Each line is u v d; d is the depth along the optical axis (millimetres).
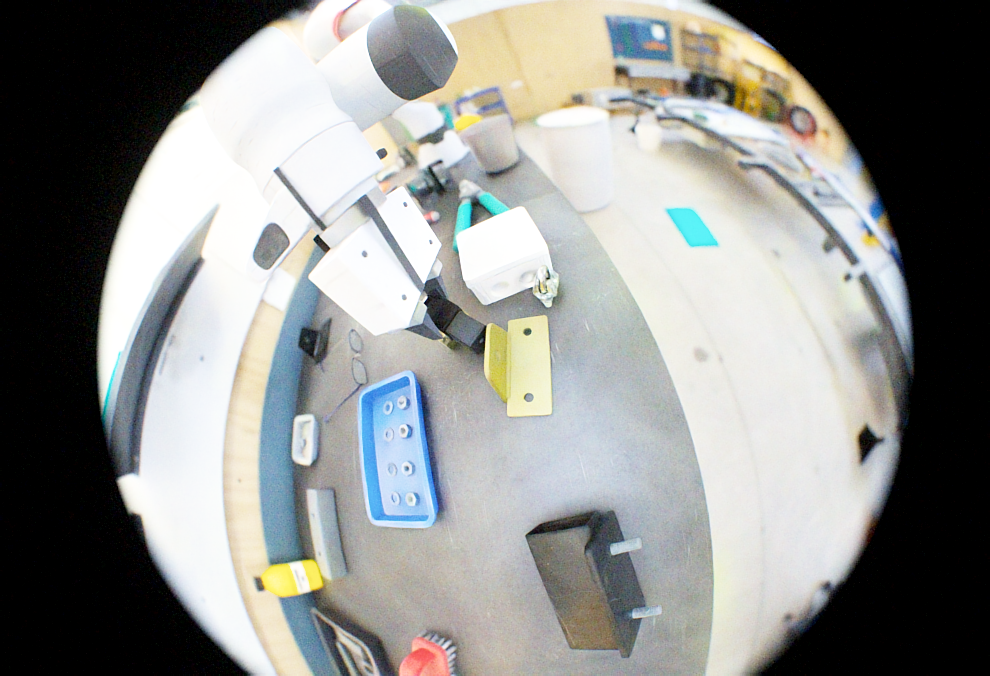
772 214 947
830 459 371
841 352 475
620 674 79
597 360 242
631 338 237
